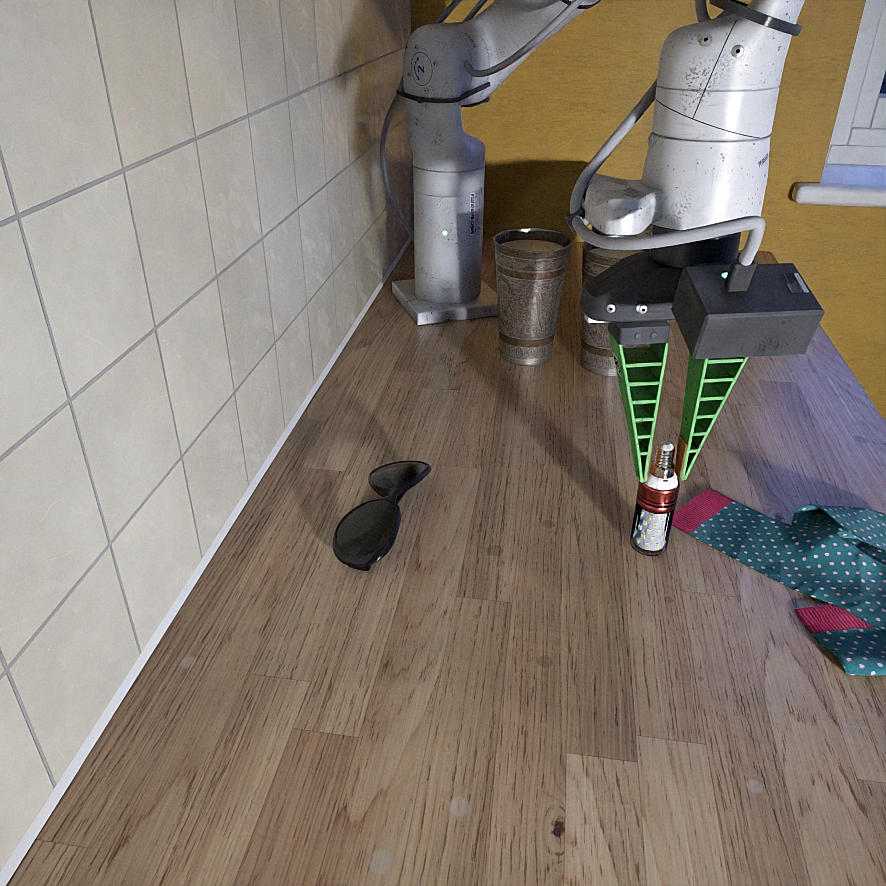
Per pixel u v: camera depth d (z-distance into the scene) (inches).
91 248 16.81
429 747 18.33
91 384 17.23
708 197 17.95
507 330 35.38
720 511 26.21
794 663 20.60
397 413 32.09
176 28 19.60
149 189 18.97
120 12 17.14
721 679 20.13
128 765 17.88
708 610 22.29
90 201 16.63
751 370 35.70
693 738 18.58
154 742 18.41
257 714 19.12
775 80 17.18
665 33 45.51
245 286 25.36
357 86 36.64
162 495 20.93
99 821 16.70
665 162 18.21
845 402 33.09
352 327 39.31
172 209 20.17
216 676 20.14
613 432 30.85
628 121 19.04
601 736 18.61
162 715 19.08
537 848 16.23
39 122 14.82
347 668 20.39
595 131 48.85
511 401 33.03
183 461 22.00
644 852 16.17
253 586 23.07
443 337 38.74
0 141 13.84
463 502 26.76
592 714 19.16
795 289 16.78
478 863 15.95
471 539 25.02
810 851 16.20
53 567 16.42
